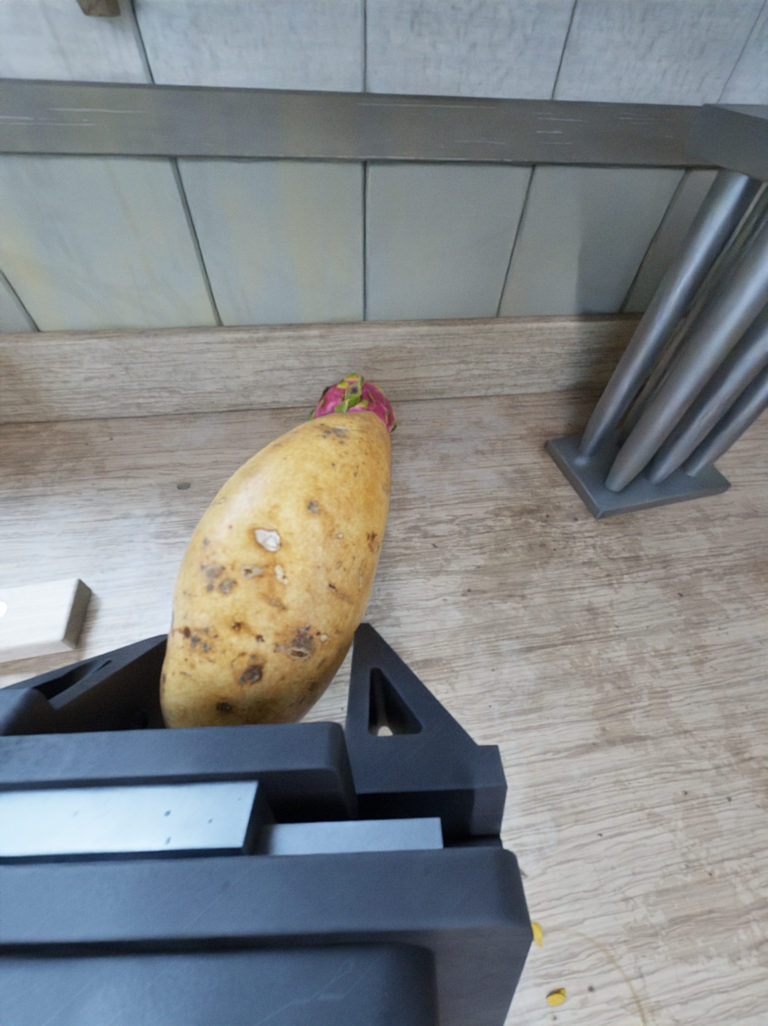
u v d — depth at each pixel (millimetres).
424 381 475
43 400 421
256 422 457
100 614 312
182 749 63
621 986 205
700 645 318
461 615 325
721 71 324
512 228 387
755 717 287
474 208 370
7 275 354
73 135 291
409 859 50
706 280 458
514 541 372
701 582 354
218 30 269
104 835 56
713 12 298
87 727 86
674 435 366
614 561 363
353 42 282
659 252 426
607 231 402
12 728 70
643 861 236
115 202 328
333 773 61
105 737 66
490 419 479
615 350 484
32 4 250
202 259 372
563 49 304
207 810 58
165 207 335
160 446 427
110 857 56
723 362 316
